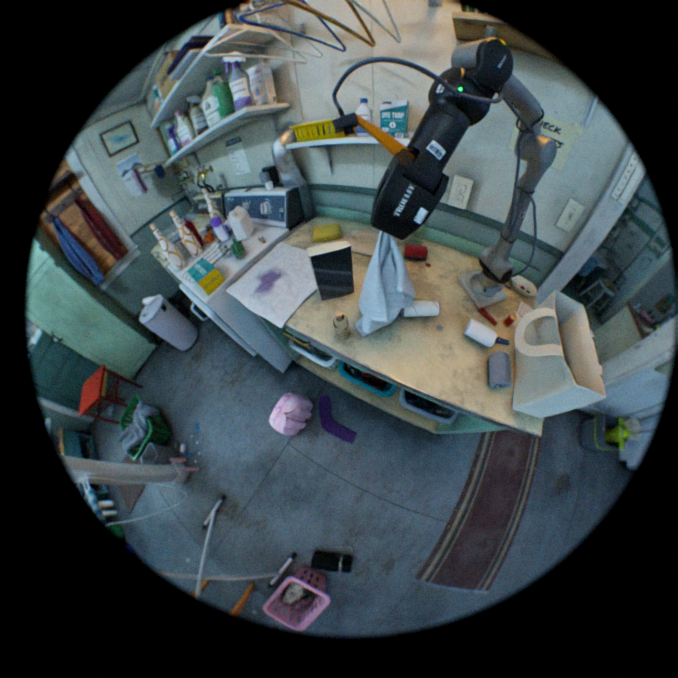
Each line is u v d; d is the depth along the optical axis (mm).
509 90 107
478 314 513
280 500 797
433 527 644
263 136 680
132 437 711
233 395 1232
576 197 292
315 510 767
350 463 955
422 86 318
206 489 771
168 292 1747
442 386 399
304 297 584
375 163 615
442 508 714
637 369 332
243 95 370
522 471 728
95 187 564
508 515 566
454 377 409
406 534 640
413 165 197
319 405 1191
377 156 588
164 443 903
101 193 644
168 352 1466
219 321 764
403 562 515
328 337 500
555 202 354
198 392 1230
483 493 714
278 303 581
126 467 414
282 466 939
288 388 1272
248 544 569
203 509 670
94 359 785
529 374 329
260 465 933
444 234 693
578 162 221
